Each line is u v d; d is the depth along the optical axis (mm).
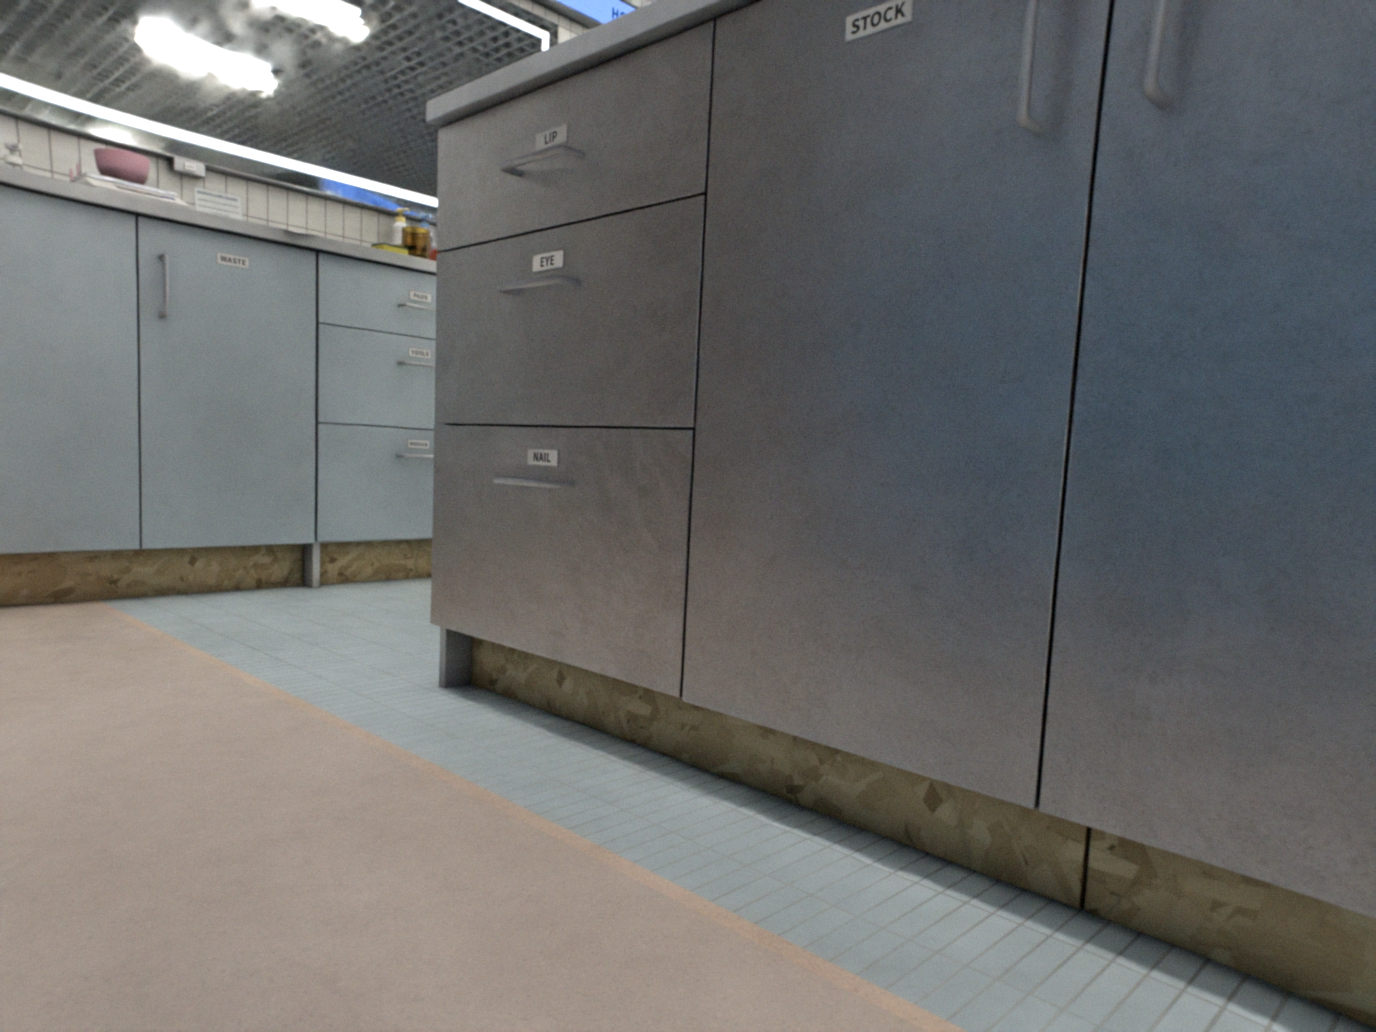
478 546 1372
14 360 1934
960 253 822
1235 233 674
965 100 814
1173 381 705
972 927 796
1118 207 729
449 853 892
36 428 1970
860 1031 643
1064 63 754
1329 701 646
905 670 874
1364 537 629
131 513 2112
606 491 1166
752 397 993
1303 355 649
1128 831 740
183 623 1922
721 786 1102
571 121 1186
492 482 1341
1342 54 637
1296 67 652
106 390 2053
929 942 768
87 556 2121
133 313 2075
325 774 1089
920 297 850
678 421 1072
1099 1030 660
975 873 903
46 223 1951
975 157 809
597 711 1301
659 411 1093
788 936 766
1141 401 722
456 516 1411
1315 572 648
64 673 1491
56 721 1246
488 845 913
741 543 1011
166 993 655
